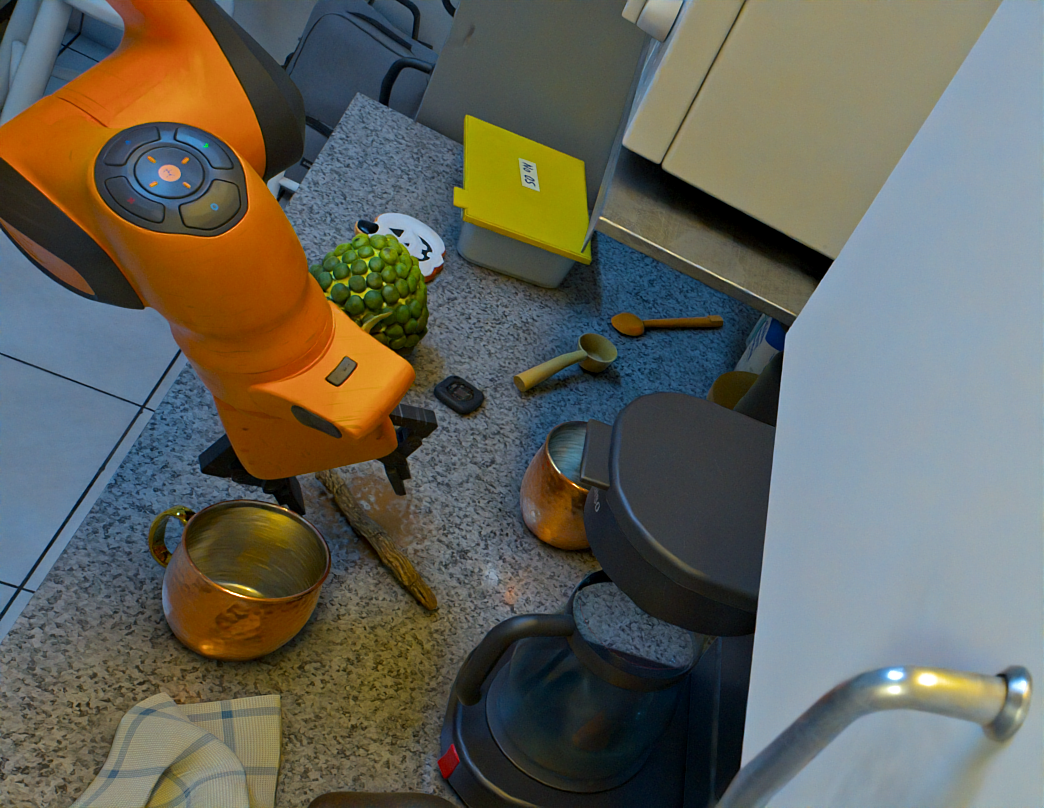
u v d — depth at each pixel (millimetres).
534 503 1222
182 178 756
